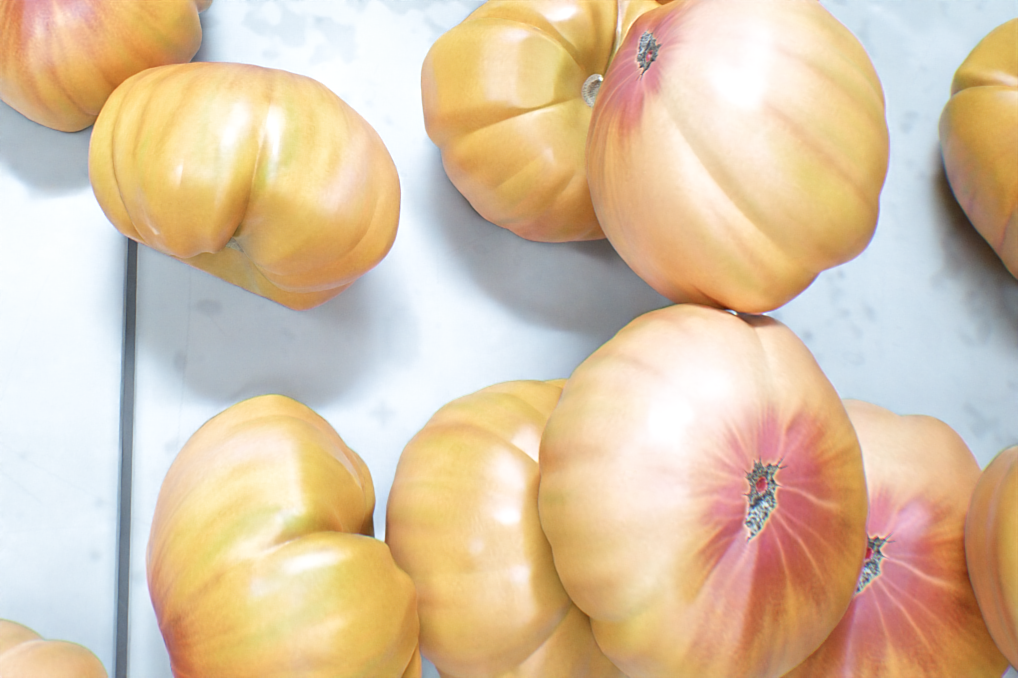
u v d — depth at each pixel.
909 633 0.432
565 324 0.546
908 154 0.584
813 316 0.551
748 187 0.396
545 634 0.423
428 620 0.435
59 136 0.573
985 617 0.413
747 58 0.403
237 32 0.598
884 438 0.458
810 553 0.380
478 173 0.511
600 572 0.382
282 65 0.592
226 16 0.601
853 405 0.473
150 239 0.482
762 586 0.373
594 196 0.448
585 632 0.429
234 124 0.468
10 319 0.539
